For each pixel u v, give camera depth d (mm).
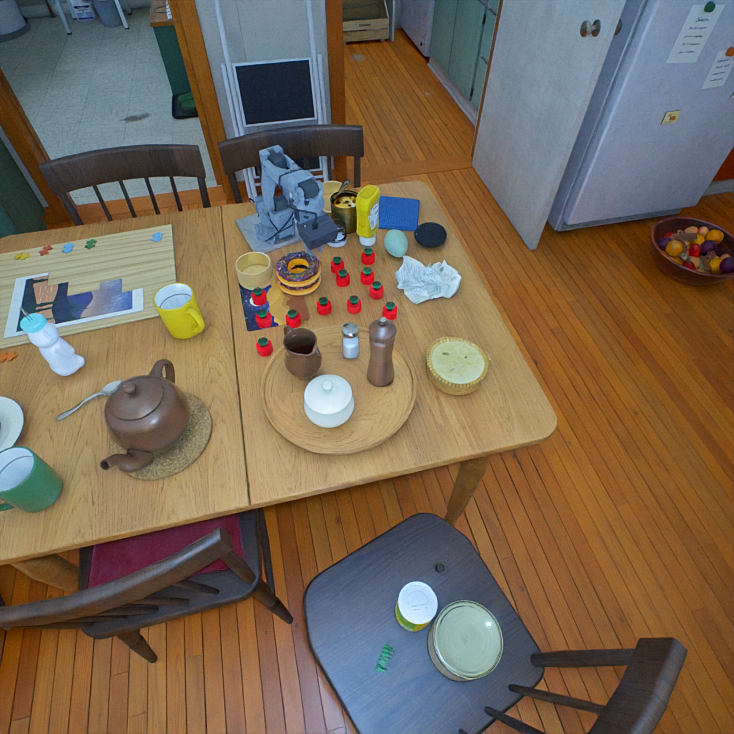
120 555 1031
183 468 852
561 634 1364
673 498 1614
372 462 871
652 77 1805
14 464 798
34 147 2194
